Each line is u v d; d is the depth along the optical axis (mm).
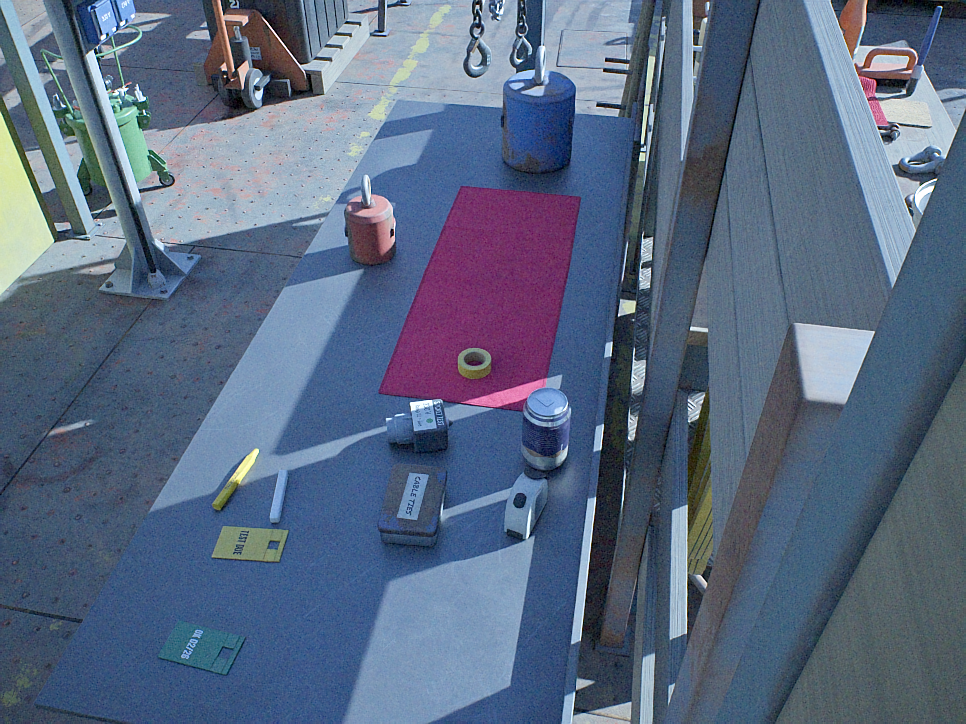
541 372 1327
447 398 1283
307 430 1237
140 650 973
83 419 2399
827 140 532
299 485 1158
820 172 541
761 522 366
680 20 1613
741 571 392
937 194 177
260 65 3953
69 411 2423
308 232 3126
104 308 2787
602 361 1348
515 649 972
